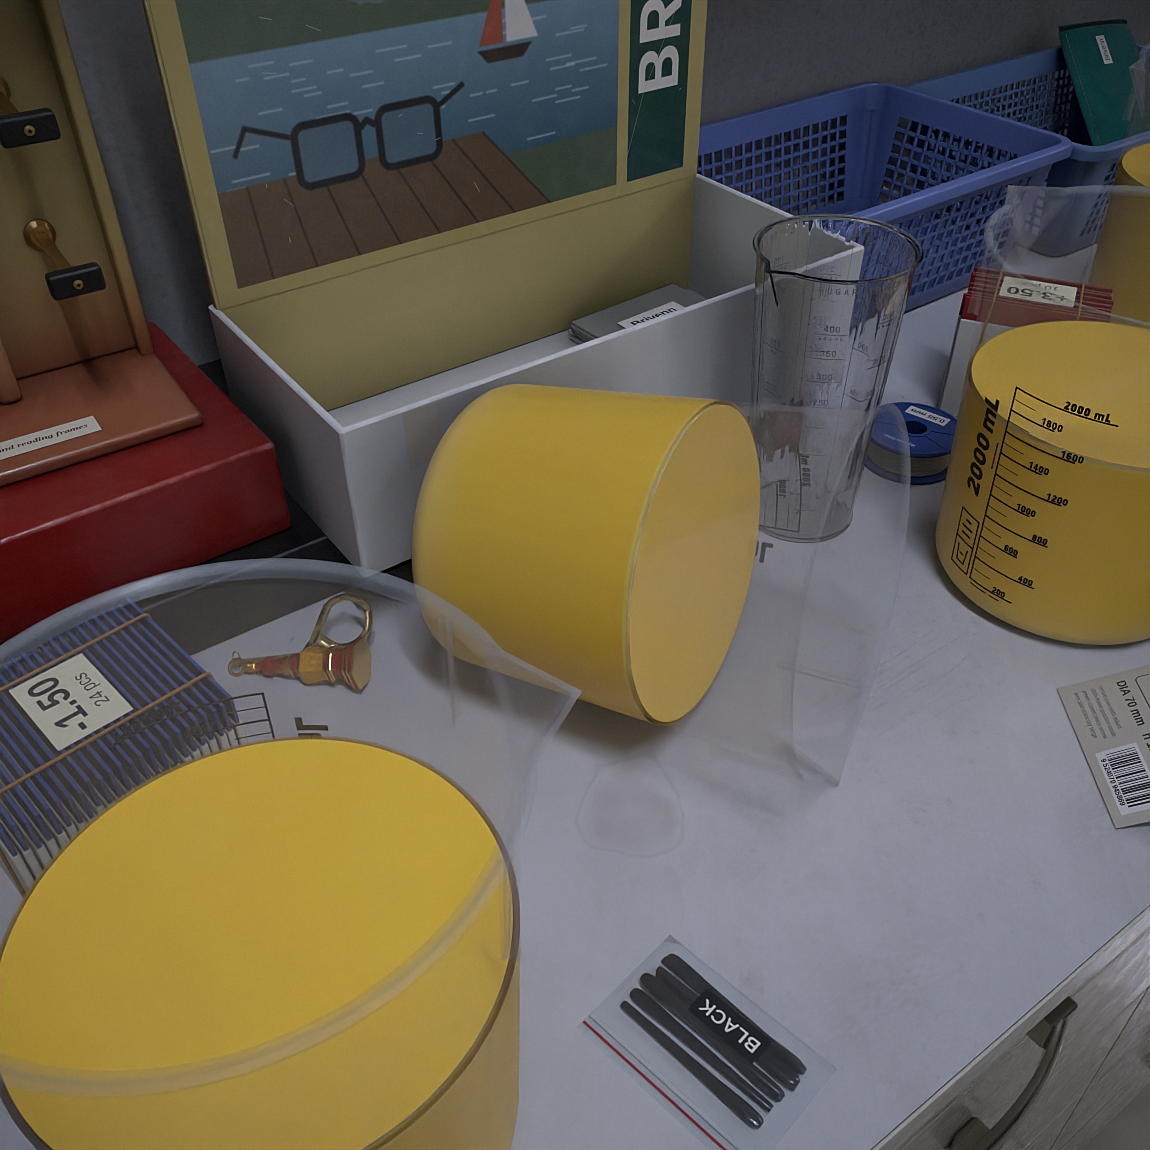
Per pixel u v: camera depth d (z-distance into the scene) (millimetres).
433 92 600
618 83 667
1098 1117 1014
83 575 524
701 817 486
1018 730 524
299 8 536
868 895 455
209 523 551
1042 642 570
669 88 691
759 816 486
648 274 764
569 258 715
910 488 677
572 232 706
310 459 549
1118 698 524
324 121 573
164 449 546
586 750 517
